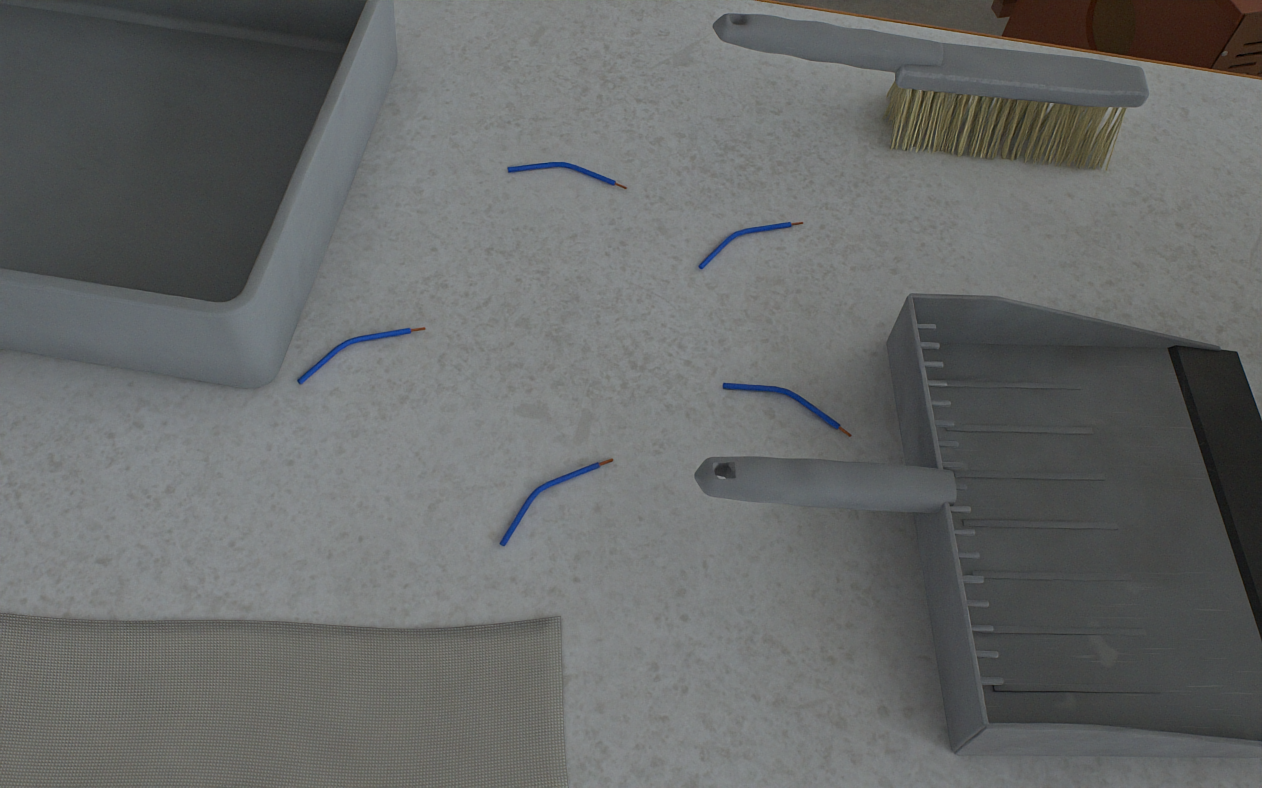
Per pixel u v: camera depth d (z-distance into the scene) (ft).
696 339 2.176
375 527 1.927
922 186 2.425
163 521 1.912
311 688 1.768
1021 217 2.392
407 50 2.567
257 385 2.036
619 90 2.534
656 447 2.042
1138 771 1.773
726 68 2.592
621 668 1.817
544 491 1.982
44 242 2.201
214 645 1.797
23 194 2.263
